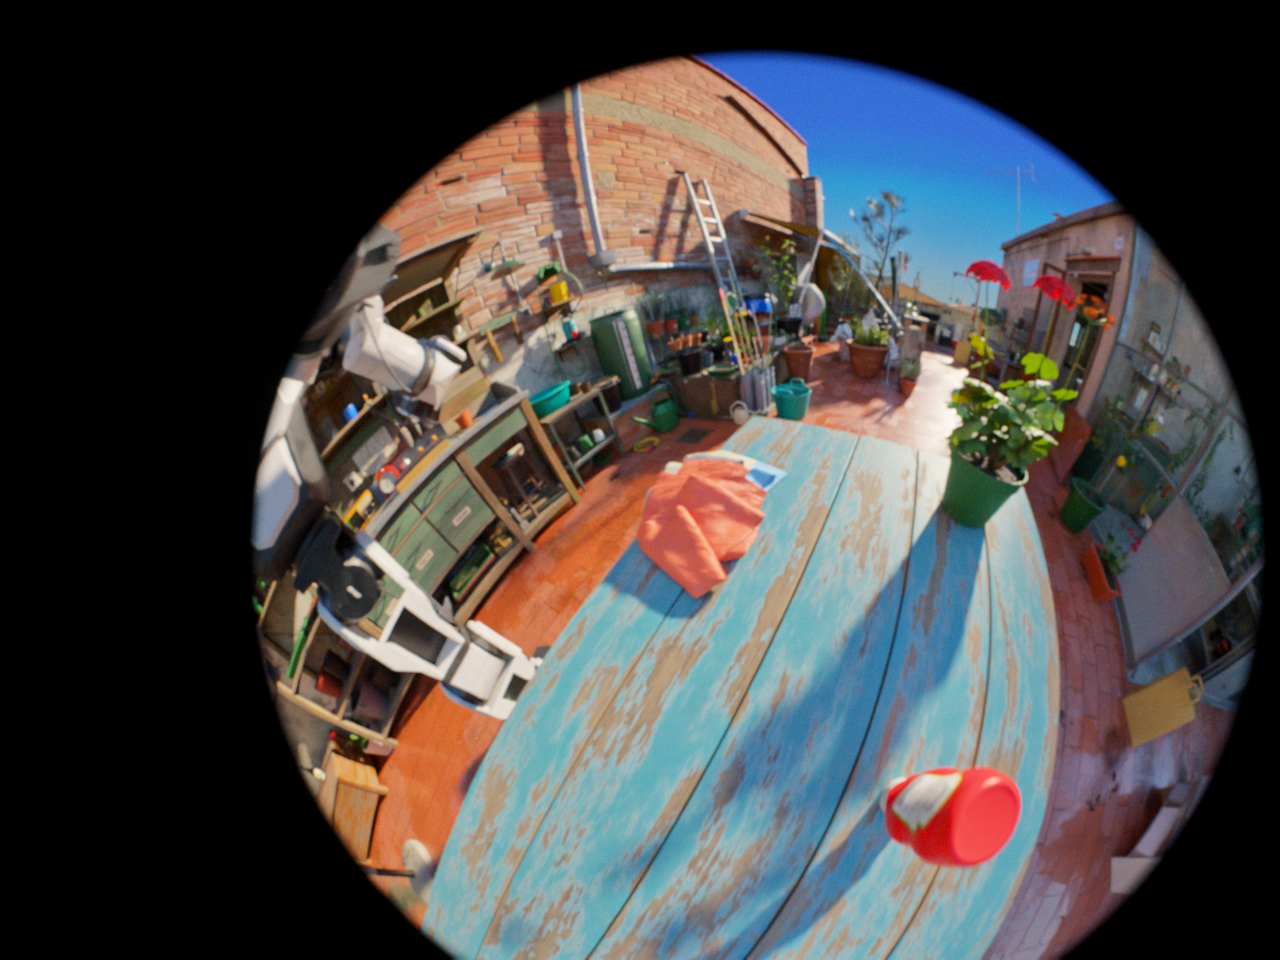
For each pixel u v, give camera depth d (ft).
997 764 0.645
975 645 0.957
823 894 0.476
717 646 1.084
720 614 1.172
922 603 1.112
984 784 0.324
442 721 2.645
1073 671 2.533
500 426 3.559
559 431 6.241
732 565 1.324
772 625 1.123
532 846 0.519
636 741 0.856
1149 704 1.254
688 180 4.256
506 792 0.650
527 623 3.966
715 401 7.303
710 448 6.679
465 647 1.235
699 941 0.354
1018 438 0.845
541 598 4.281
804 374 8.937
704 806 0.711
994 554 1.223
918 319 8.734
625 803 0.704
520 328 3.918
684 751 0.836
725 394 7.127
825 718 0.880
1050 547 4.014
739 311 5.335
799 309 11.940
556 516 5.701
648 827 0.653
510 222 1.858
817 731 0.854
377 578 0.672
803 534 1.407
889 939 0.298
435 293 1.604
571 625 1.174
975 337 0.847
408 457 2.720
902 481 1.621
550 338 4.745
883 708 0.874
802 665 1.011
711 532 1.350
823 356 11.993
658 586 1.282
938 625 1.040
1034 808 0.474
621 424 6.613
